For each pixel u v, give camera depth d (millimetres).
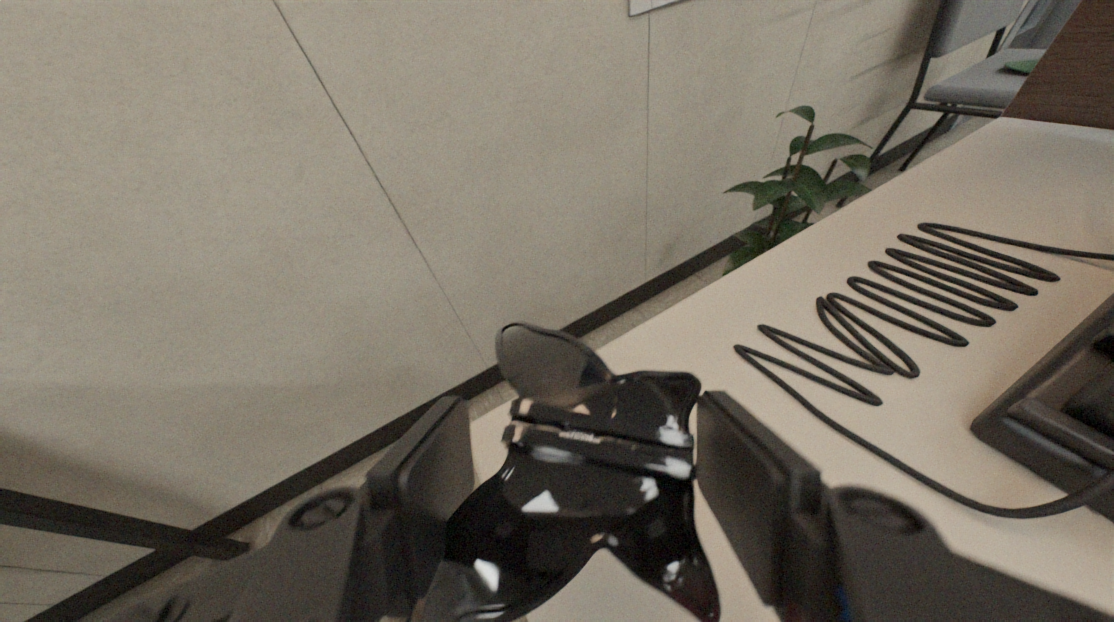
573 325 1173
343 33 502
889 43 1113
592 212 925
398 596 65
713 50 815
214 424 758
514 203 797
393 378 928
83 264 512
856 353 205
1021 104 348
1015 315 203
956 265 237
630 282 1190
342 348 801
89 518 655
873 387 189
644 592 147
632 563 70
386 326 824
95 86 425
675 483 78
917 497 152
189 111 474
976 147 330
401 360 905
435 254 776
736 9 782
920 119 1520
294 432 874
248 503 936
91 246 505
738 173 1128
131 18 409
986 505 140
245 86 486
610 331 1231
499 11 575
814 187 743
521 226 843
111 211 494
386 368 897
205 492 850
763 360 214
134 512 789
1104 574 126
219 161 518
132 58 426
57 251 491
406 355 904
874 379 192
